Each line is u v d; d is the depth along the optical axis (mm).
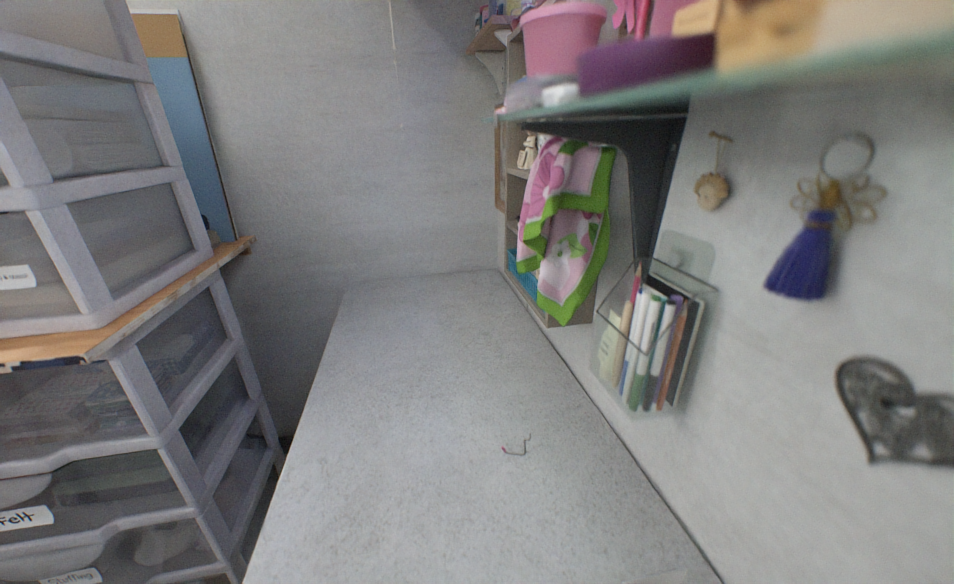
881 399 219
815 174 262
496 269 1260
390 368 746
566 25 338
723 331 355
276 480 1204
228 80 935
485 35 793
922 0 69
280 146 1017
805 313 278
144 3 848
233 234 1025
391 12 935
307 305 1226
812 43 112
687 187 382
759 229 308
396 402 651
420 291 1106
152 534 822
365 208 1126
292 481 508
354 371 741
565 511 455
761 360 318
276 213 1088
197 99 911
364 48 957
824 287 251
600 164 402
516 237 817
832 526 274
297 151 1029
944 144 198
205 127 934
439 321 926
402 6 933
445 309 987
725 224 341
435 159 1102
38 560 784
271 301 1198
